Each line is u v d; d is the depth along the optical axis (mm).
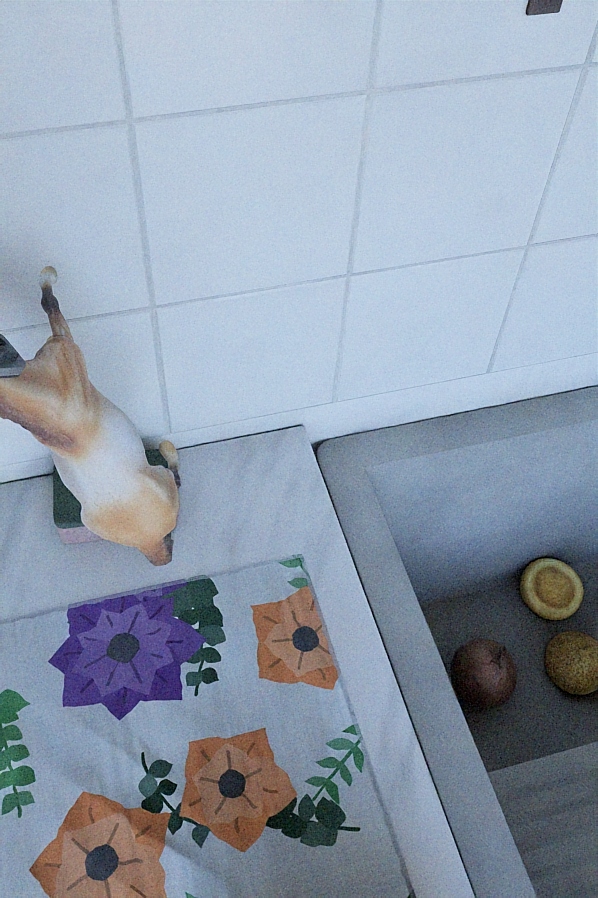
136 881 559
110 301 619
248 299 653
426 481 853
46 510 727
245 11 482
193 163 549
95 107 502
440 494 880
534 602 1045
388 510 877
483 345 775
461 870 571
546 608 1042
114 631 663
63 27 463
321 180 586
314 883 562
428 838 582
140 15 468
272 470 760
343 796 596
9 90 481
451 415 845
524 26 536
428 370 782
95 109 503
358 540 756
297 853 573
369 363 751
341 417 804
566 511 989
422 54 533
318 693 639
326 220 614
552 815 774
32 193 535
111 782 596
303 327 694
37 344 632
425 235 651
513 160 617
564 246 702
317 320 692
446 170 608
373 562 743
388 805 594
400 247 654
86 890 555
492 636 1049
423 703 669
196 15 476
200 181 561
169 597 681
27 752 606
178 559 704
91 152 524
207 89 512
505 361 802
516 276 715
